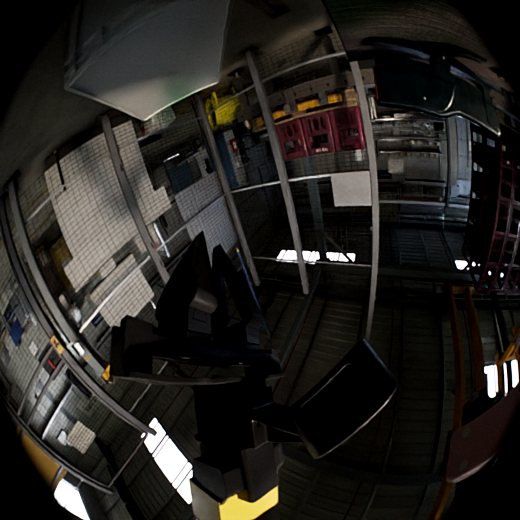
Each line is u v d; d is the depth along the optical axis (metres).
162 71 0.357
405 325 4.251
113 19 0.095
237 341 0.143
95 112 0.698
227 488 0.055
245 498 0.057
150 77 0.348
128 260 1.256
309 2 0.529
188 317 0.098
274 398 4.311
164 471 2.970
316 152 1.695
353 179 1.240
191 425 4.103
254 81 1.214
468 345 2.497
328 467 2.283
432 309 4.085
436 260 5.232
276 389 4.500
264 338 5.997
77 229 0.807
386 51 0.129
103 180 1.001
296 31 0.898
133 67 0.253
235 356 0.122
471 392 1.607
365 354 0.060
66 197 0.742
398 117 3.209
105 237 1.067
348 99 1.237
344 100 1.262
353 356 0.061
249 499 0.056
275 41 1.026
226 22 0.259
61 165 0.653
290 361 5.009
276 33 0.898
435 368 2.846
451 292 2.519
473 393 1.533
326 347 4.972
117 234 1.155
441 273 2.735
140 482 2.403
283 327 6.098
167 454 3.445
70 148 0.700
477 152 0.843
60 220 0.717
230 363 0.148
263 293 7.751
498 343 1.529
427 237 6.389
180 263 0.144
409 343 3.828
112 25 0.105
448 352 2.857
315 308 6.237
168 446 3.667
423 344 3.548
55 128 0.417
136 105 0.450
